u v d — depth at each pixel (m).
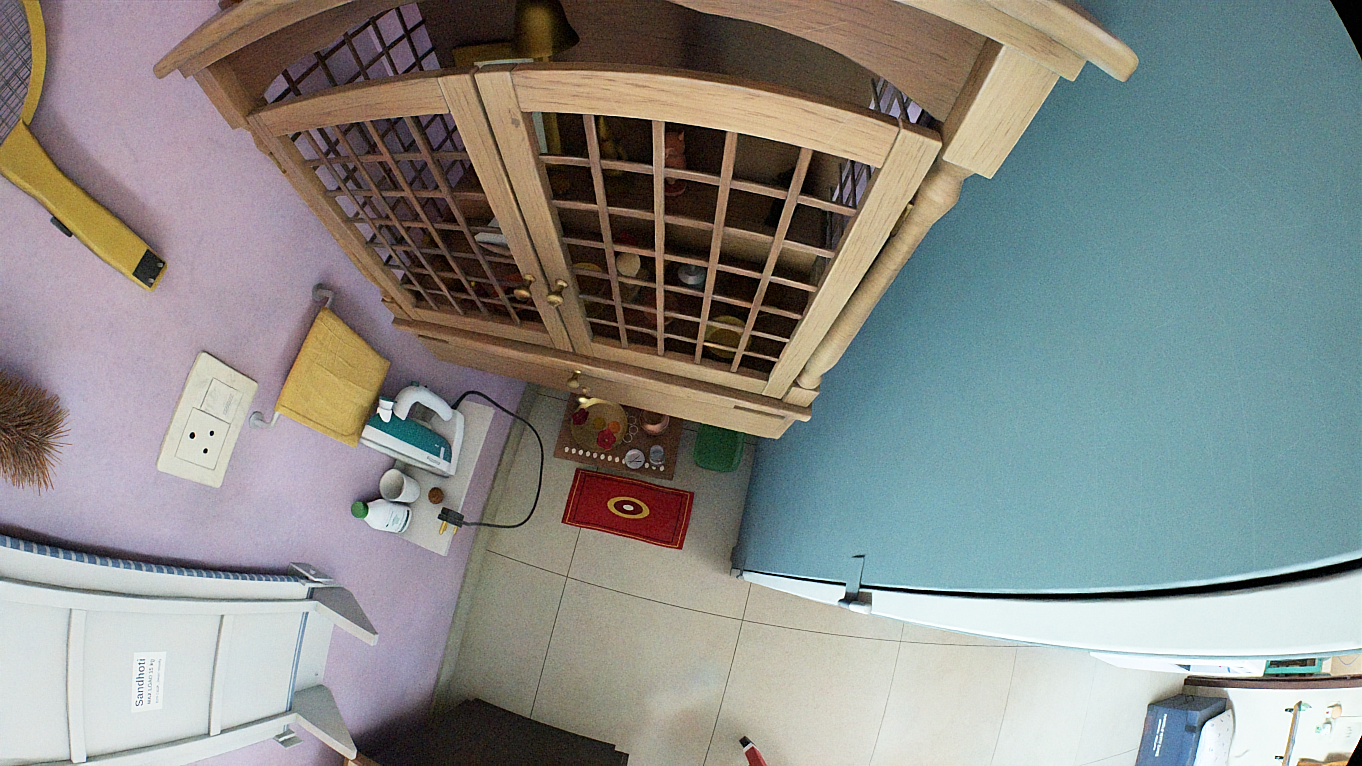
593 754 0.996
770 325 0.569
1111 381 0.147
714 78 0.185
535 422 1.518
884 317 0.507
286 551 0.523
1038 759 0.947
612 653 1.231
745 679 1.193
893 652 1.198
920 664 1.173
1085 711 0.989
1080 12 0.074
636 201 0.577
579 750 1.000
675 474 1.448
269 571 0.484
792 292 0.589
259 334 0.432
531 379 0.672
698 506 1.407
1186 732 0.612
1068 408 0.178
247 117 0.223
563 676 1.200
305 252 0.479
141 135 0.182
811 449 0.729
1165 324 0.112
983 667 1.142
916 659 1.181
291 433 0.522
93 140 0.129
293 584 0.492
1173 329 0.107
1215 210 0.075
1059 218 0.193
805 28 0.154
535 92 0.206
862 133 0.185
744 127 0.204
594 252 0.617
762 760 0.949
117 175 0.172
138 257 0.216
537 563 1.338
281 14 0.135
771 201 0.578
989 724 1.049
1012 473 0.220
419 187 0.686
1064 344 0.188
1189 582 0.077
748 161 0.562
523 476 1.446
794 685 1.178
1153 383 0.118
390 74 0.499
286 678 0.455
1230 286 0.072
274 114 0.222
